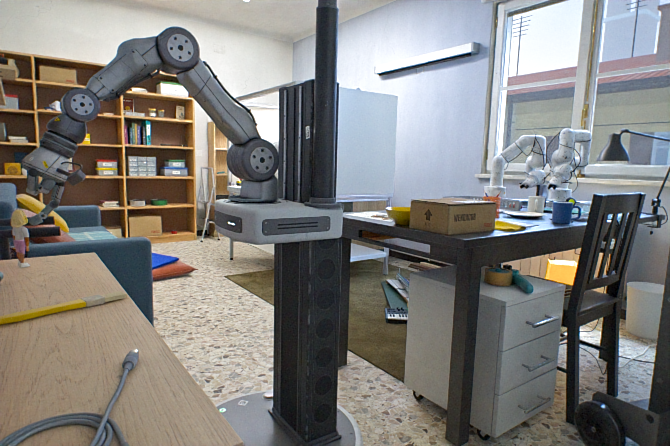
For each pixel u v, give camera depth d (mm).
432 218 1540
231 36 5738
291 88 1135
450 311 1652
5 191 2458
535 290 1601
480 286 1635
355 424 1285
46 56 4338
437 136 4212
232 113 1007
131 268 2174
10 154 4515
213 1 4926
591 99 3094
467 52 3777
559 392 1971
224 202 1057
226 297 3214
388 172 3778
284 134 1173
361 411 1776
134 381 515
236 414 1316
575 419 1613
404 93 4536
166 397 482
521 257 1635
